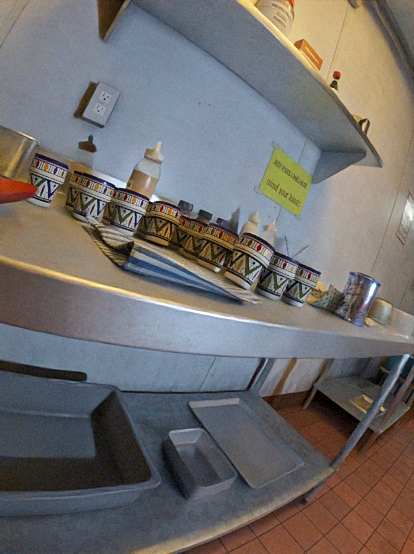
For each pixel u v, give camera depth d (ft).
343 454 2.792
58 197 1.859
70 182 1.324
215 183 3.215
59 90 2.153
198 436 2.571
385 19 3.818
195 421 3.148
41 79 2.043
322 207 4.323
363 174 4.771
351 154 3.494
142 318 0.560
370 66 4.203
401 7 3.740
